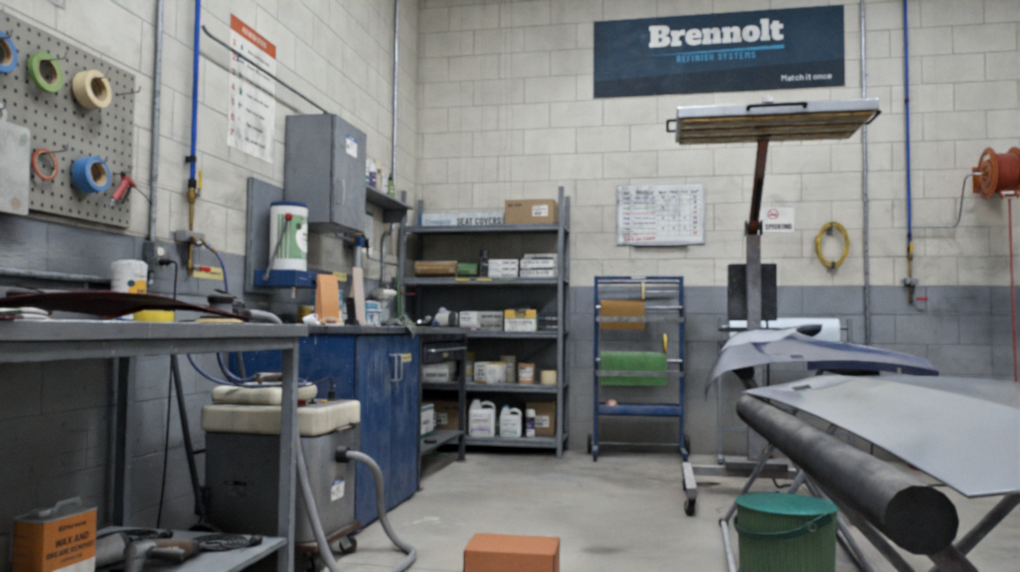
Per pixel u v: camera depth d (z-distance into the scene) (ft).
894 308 17.603
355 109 16.010
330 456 9.359
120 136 8.910
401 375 12.306
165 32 9.841
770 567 7.739
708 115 11.406
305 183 12.842
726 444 18.156
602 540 10.687
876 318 17.666
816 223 18.030
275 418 9.110
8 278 7.460
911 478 2.262
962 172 17.479
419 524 11.468
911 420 2.944
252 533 9.121
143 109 9.419
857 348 8.742
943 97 17.641
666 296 18.608
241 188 11.630
